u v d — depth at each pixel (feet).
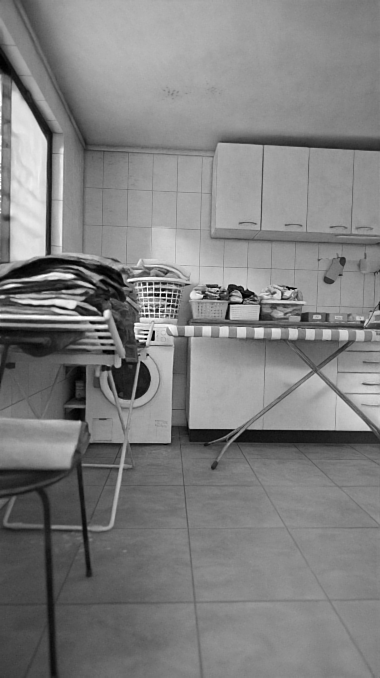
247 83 7.257
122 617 3.431
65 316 3.871
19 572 4.017
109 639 3.186
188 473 6.904
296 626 3.381
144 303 8.884
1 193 5.923
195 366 8.553
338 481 6.717
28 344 3.969
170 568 4.150
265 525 5.124
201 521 5.187
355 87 7.290
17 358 4.651
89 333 4.160
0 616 3.404
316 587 3.904
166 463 7.386
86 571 3.964
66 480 6.446
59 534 4.769
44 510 2.818
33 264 4.587
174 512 5.421
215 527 5.039
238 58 6.597
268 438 8.934
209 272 10.176
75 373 9.542
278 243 10.254
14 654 3.016
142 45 6.353
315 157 9.212
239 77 7.091
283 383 8.678
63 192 8.104
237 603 3.647
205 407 8.595
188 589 3.823
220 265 10.185
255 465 7.407
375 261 10.419
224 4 5.511
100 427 8.390
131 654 3.045
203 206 10.112
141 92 7.620
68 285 4.386
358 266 10.264
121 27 5.984
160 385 8.434
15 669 2.885
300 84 7.245
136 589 3.803
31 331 4.168
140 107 8.139
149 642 3.166
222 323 8.487
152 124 8.804
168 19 5.805
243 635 3.265
